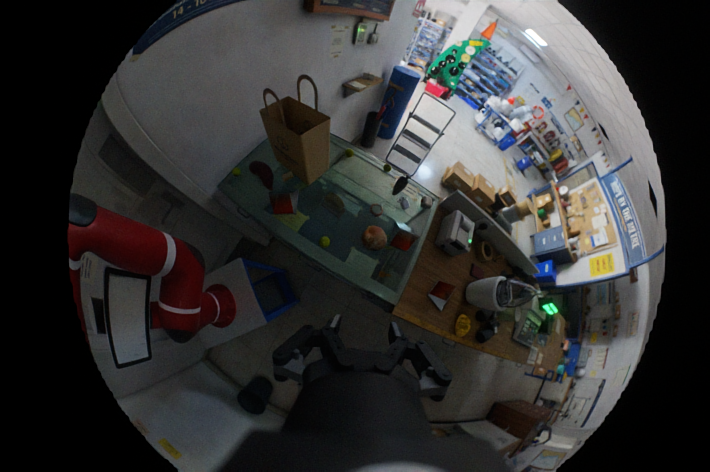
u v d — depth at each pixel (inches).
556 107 86.26
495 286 20.34
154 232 5.91
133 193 7.45
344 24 17.75
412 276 25.88
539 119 119.43
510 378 58.45
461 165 77.96
